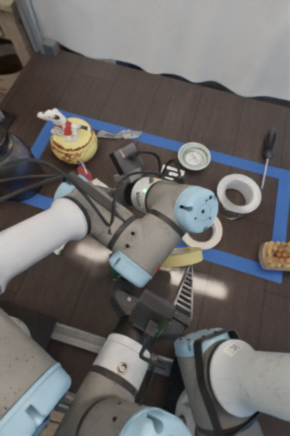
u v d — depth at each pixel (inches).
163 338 13.27
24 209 25.74
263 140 30.05
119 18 28.78
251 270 24.44
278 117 31.40
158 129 30.00
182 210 12.01
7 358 6.60
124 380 10.49
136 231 12.43
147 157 28.55
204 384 12.47
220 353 12.52
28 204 25.95
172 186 13.40
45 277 23.44
